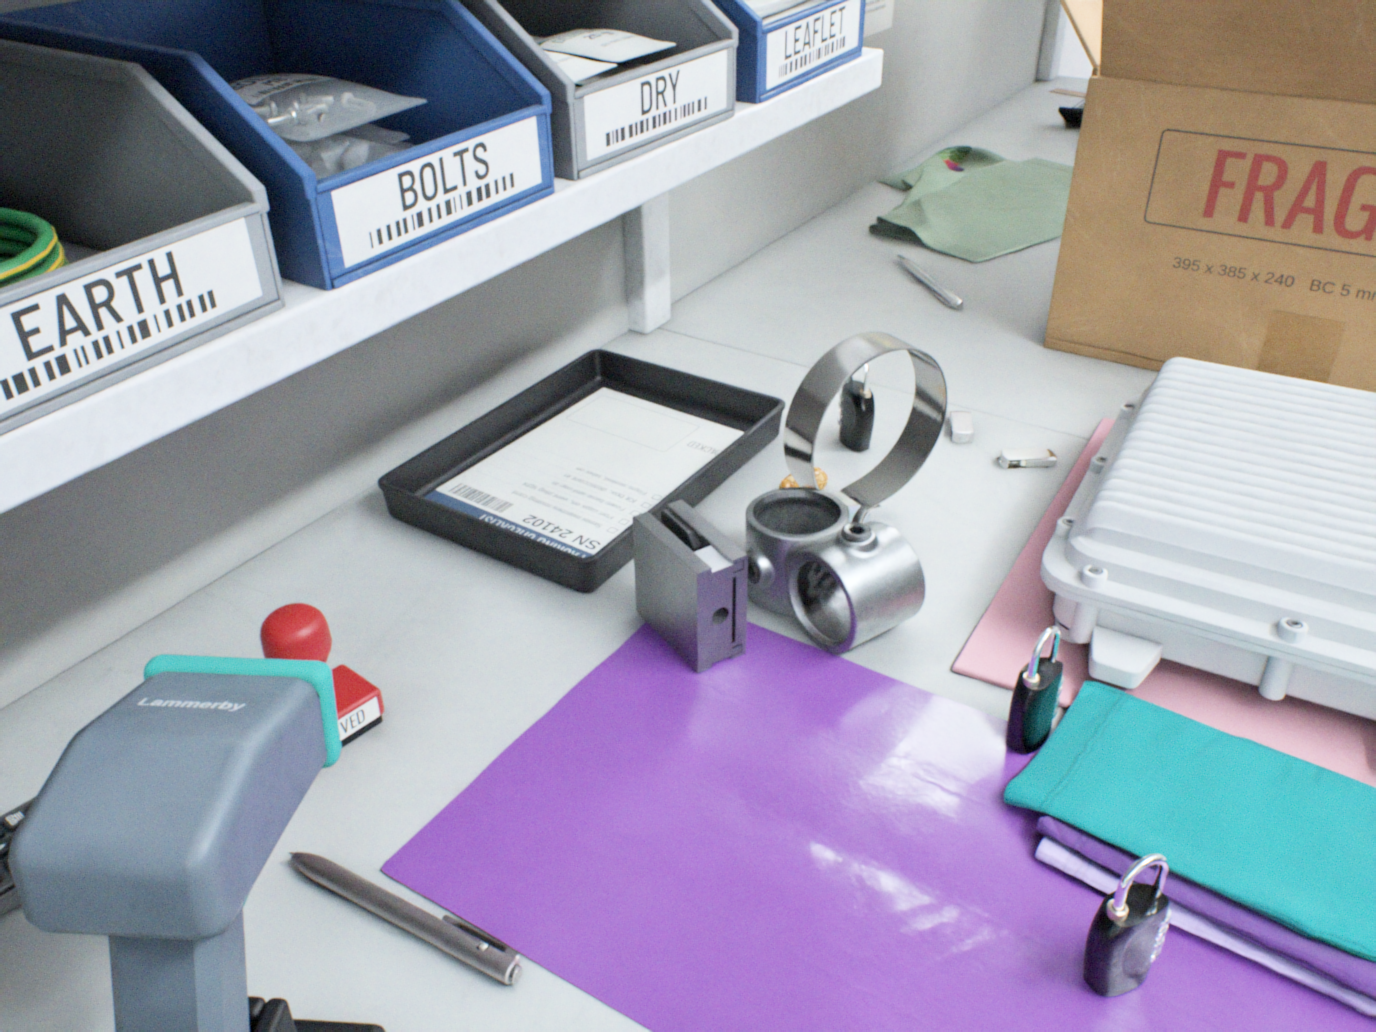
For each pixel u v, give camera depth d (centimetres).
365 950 53.4
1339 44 81.5
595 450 89.3
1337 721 64.3
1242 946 52.0
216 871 37.2
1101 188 95.7
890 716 65.4
